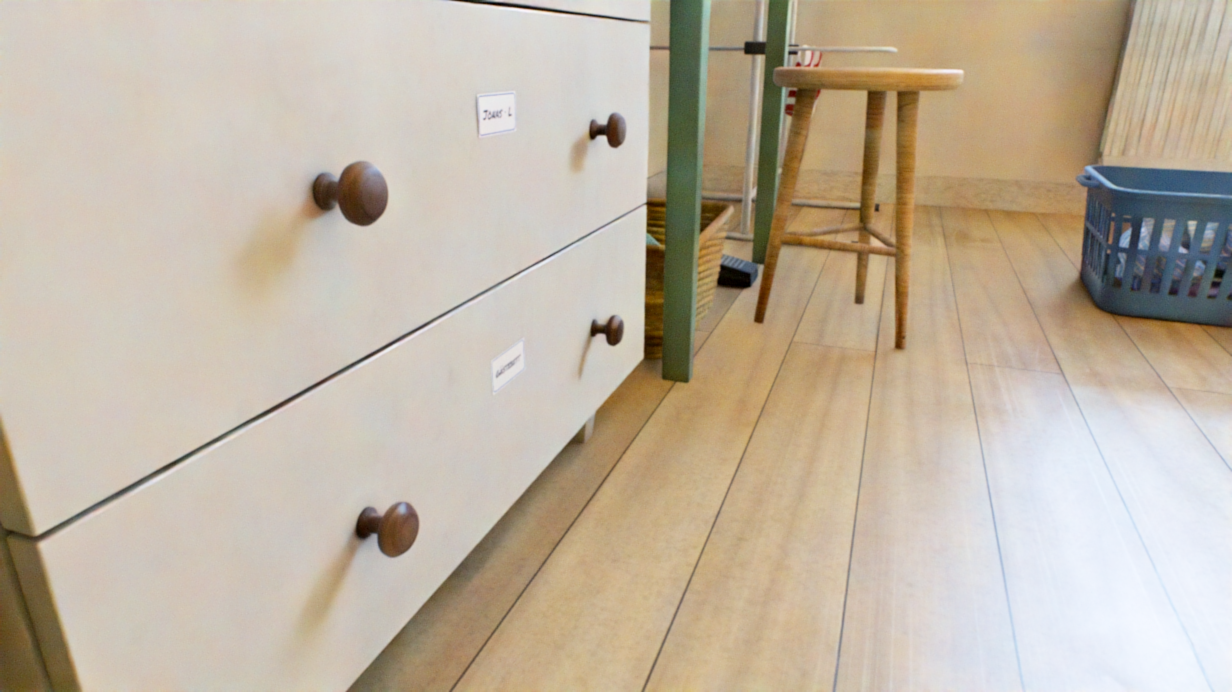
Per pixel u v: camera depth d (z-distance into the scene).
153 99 0.318
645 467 0.969
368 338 0.471
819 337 1.421
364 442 0.480
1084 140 2.482
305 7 0.390
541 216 0.683
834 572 0.776
